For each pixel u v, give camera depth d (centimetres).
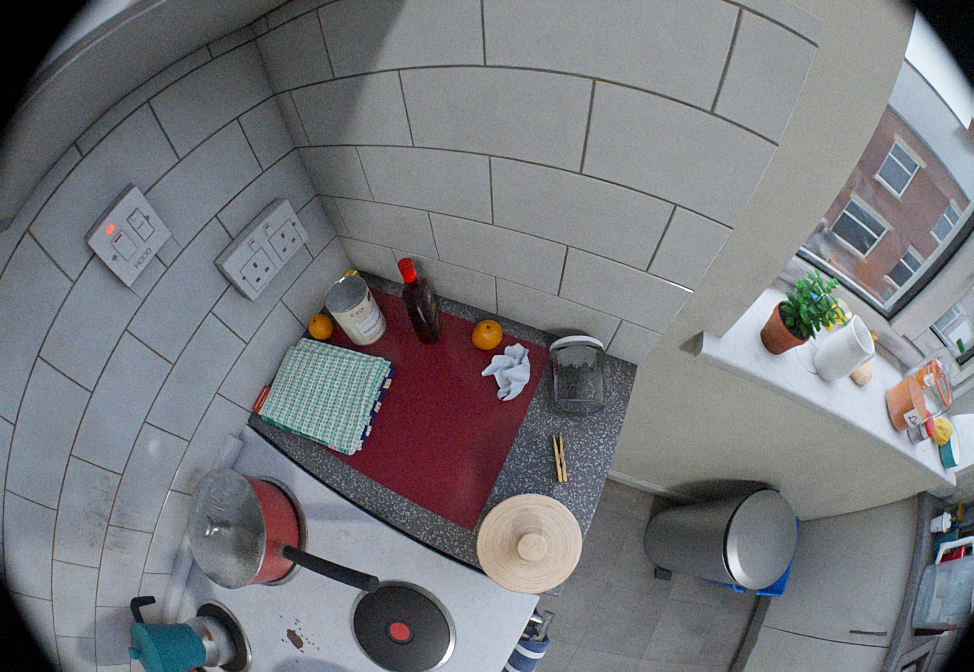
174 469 32.7
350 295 47.3
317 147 36.7
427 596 35.4
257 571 27.8
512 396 49.1
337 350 51.7
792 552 54.7
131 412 24.3
